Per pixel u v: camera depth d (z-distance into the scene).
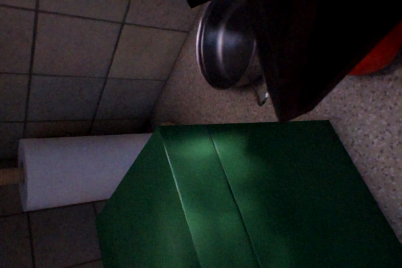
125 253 0.321
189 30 0.570
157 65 0.606
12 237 0.593
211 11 0.472
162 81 0.646
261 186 0.268
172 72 0.628
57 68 0.536
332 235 0.274
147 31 0.539
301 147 0.314
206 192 0.242
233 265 0.222
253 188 0.263
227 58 0.491
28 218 0.622
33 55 0.505
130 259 0.311
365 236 0.290
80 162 0.509
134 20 0.515
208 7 0.468
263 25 0.061
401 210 0.302
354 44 0.078
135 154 0.555
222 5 0.466
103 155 0.529
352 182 0.320
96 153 0.525
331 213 0.286
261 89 0.437
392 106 0.304
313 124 0.341
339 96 0.345
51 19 0.468
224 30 0.494
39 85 0.551
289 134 0.316
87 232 0.646
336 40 0.080
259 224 0.248
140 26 0.528
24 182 0.498
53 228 0.627
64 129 0.656
